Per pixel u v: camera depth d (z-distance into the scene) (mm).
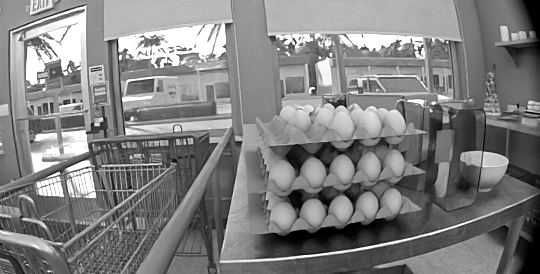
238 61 2341
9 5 2471
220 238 1272
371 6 2142
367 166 431
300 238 461
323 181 438
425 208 473
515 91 1611
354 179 428
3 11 2487
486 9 1810
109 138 1429
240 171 922
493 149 2036
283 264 408
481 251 1324
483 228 366
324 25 2214
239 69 2349
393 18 2132
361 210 444
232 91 2449
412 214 464
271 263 409
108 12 2366
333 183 429
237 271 416
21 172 2732
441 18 2062
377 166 429
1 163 2722
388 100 724
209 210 2527
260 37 2298
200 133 2520
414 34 2119
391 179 434
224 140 1630
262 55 2316
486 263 1177
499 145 1929
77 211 2782
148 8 2331
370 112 429
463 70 2116
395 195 437
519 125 1089
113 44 2491
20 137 2734
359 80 1401
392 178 431
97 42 2430
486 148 2009
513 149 1692
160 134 1402
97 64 2455
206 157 2041
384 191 481
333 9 2186
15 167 2701
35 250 331
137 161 1516
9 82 2597
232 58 2413
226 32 2388
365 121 427
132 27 2365
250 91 2363
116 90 2543
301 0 2204
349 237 436
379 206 459
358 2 2151
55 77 2617
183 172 2362
